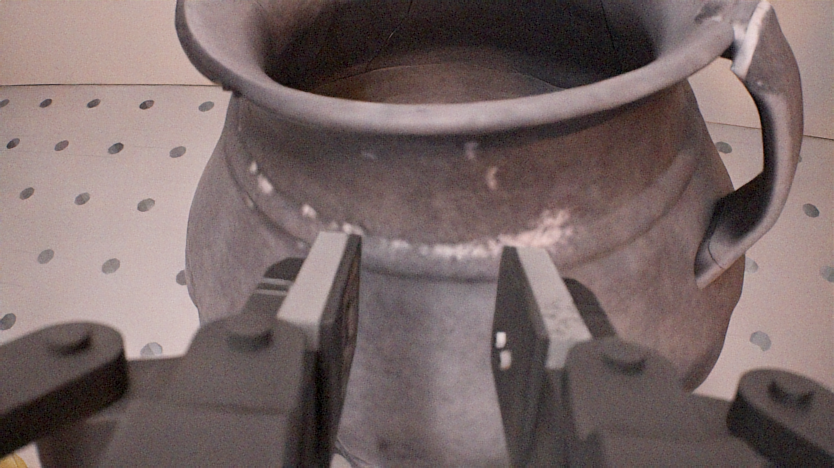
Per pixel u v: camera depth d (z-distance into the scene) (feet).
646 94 0.366
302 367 0.204
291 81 0.786
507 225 0.464
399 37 0.848
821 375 0.955
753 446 0.194
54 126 1.514
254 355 0.207
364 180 0.465
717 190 0.579
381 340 0.496
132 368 0.220
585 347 0.230
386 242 0.478
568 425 0.197
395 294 0.482
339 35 0.767
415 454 0.516
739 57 0.402
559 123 0.403
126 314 1.115
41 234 1.261
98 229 1.261
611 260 0.484
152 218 1.272
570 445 0.188
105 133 1.474
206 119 1.477
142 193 1.323
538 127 0.402
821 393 0.201
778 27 0.418
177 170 1.364
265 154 0.524
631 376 0.211
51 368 0.184
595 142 0.437
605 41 0.728
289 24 0.639
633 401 0.195
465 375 0.492
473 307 0.475
